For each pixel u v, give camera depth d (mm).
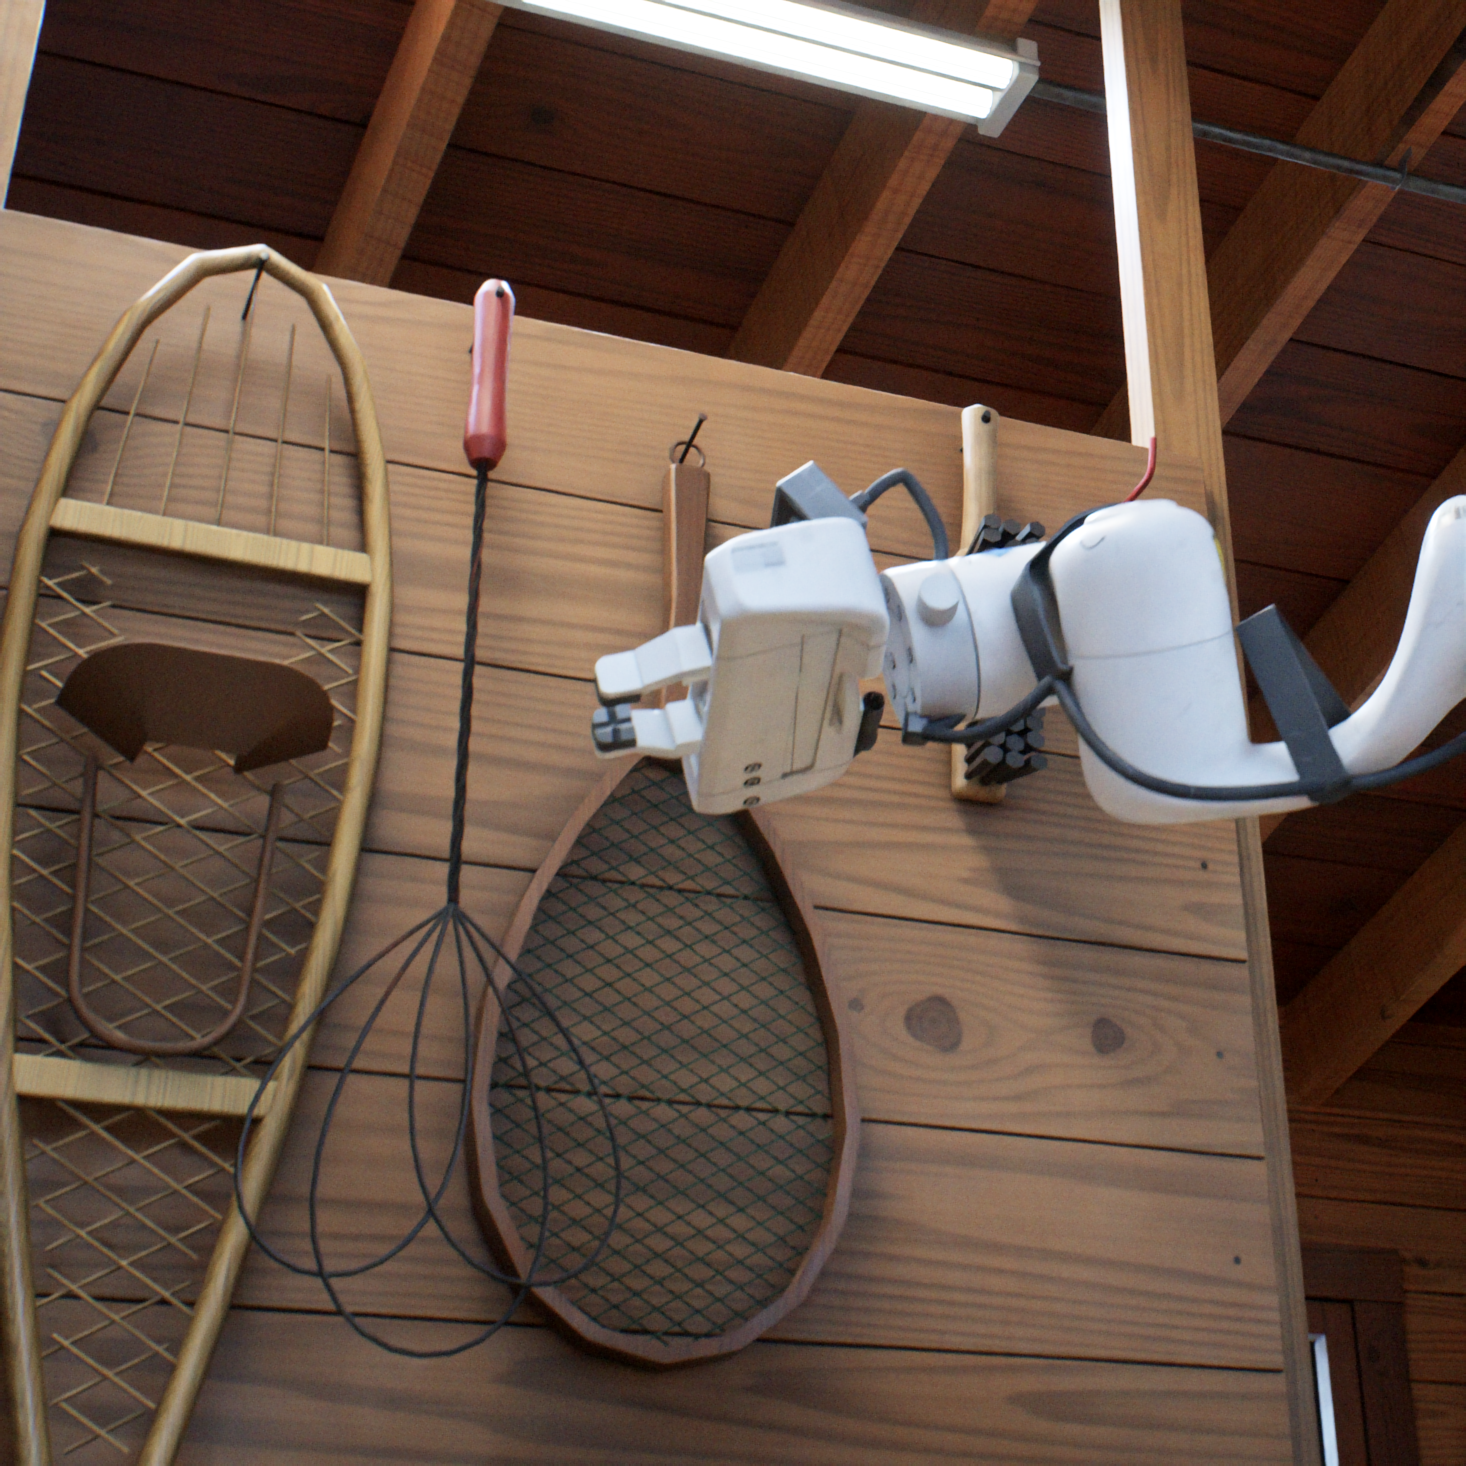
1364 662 3790
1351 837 4378
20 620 1763
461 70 2759
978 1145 1899
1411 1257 4603
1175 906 2074
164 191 3054
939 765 2047
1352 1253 4535
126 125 2978
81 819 1704
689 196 3164
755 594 1227
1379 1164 4671
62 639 1775
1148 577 1263
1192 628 1270
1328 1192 4598
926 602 1297
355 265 2938
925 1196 1862
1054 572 1296
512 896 1844
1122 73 2565
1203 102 3158
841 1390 1767
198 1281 1630
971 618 1316
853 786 2005
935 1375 1799
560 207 3150
